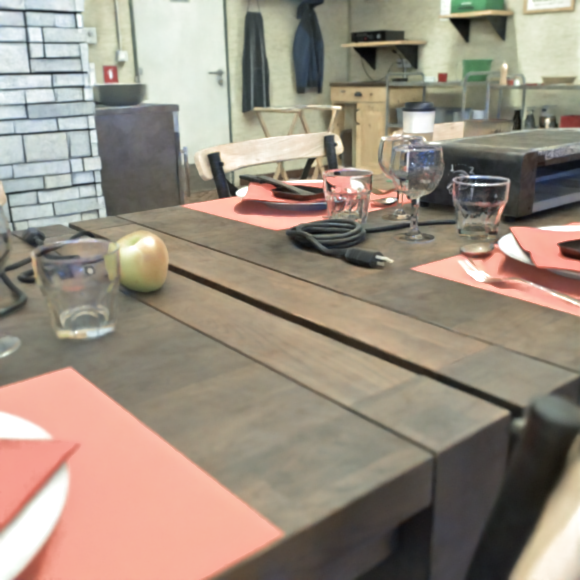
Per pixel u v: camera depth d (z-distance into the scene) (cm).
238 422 49.3
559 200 115.5
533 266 85.9
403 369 57.6
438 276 82.7
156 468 43.7
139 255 75.7
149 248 76.1
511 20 523.0
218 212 122.9
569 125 456.2
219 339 64.8
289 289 79.2
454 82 510.4
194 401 52.6
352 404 51.8
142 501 40.4
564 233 93.5
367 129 602.1
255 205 128.5
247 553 35.8
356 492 40.9
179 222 115.5
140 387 55.1
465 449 47.1
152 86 540.0
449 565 49.6
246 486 41.7
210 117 580.8
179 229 110.3
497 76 495.7
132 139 294.1
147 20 524.4
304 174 169.0
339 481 42.0
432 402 51.7
